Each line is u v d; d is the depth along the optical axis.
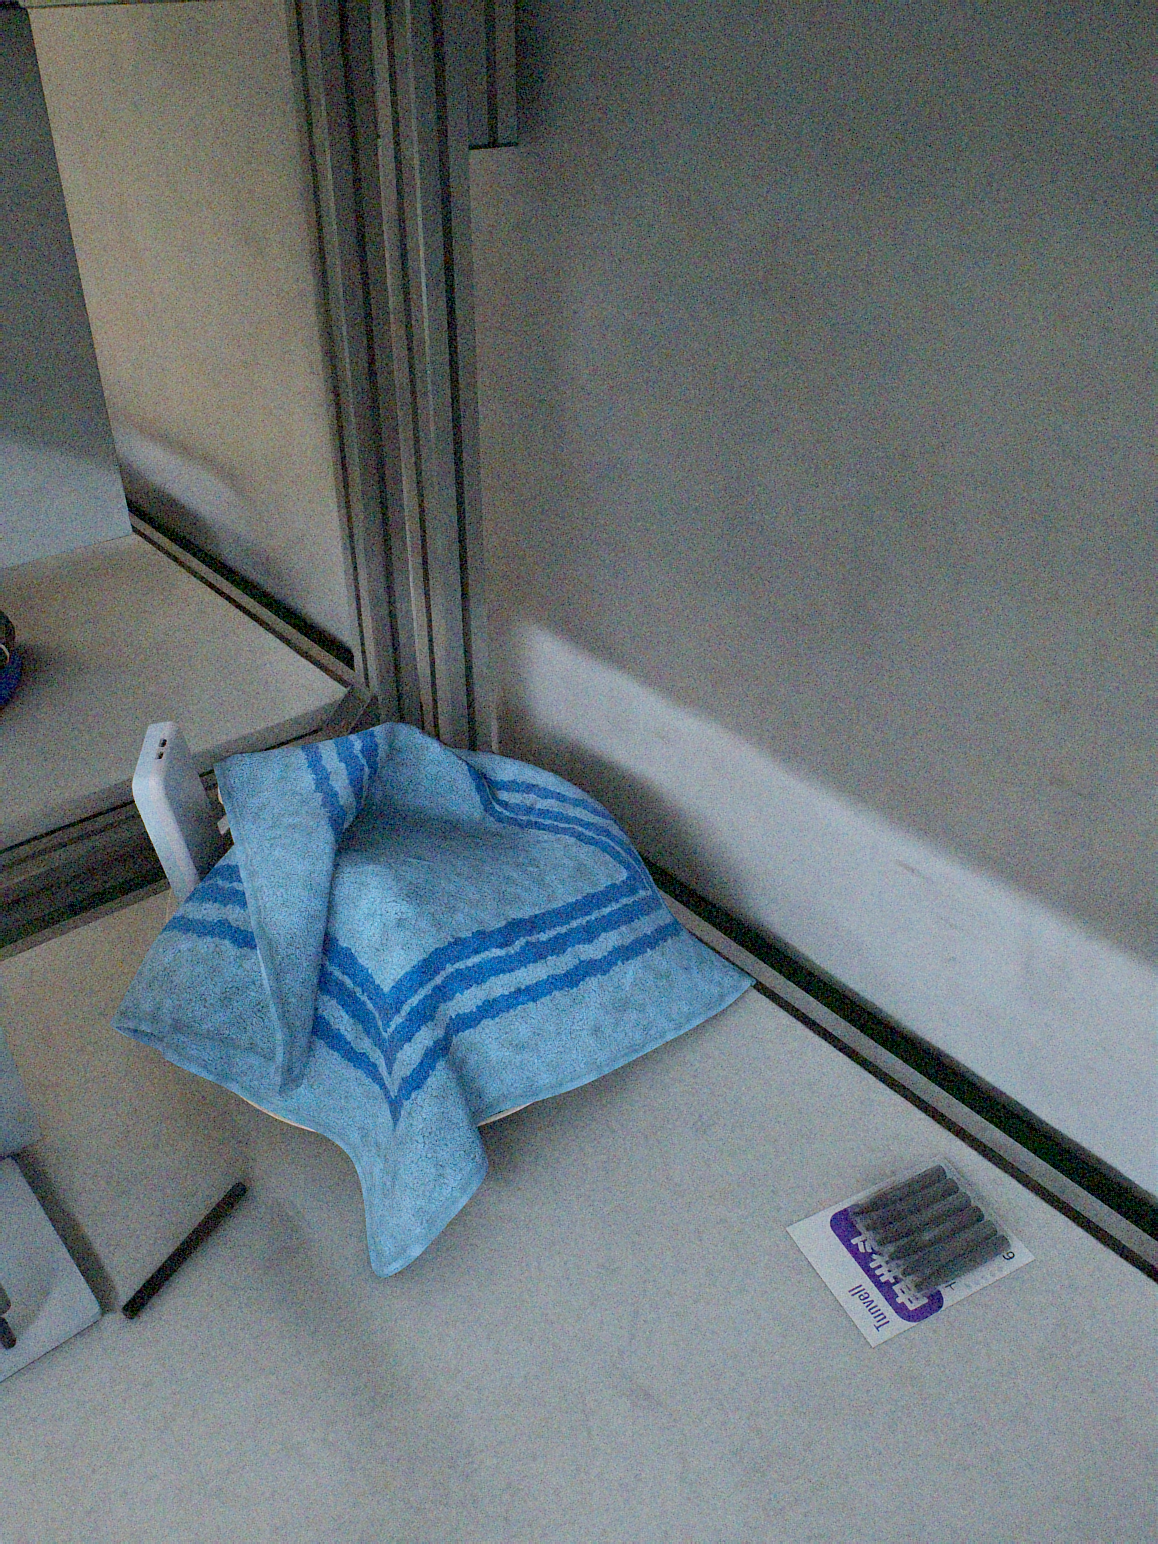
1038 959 0.664
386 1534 0.454
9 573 1.227
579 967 0.611
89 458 0.786
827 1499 0.466
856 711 0.705
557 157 0.731
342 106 0.745
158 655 1.072
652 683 0.850
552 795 0.745
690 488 0.747
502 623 0.978
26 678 1.035
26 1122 0.599
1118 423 0.519
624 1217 0.578
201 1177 0.595
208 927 0.589
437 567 0.831
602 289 0.744
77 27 1.208
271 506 1.252
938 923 0.715
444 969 0.571
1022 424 0.555
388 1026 0.556
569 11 0.679
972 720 0.641
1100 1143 0.676
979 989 0.708
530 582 0.925
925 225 0.556
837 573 0.678
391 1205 0.556
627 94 0.669
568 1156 0.609
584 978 0.611
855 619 0.680
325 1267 0.553
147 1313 0.532
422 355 0.751
